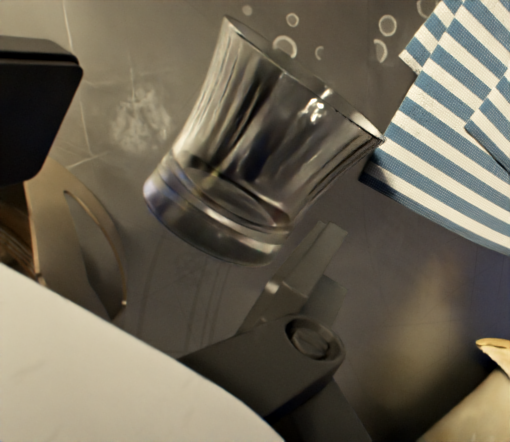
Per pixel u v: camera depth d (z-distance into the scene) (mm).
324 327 82
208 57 163
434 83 202
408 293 244
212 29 160
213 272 193
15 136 98
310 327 82
